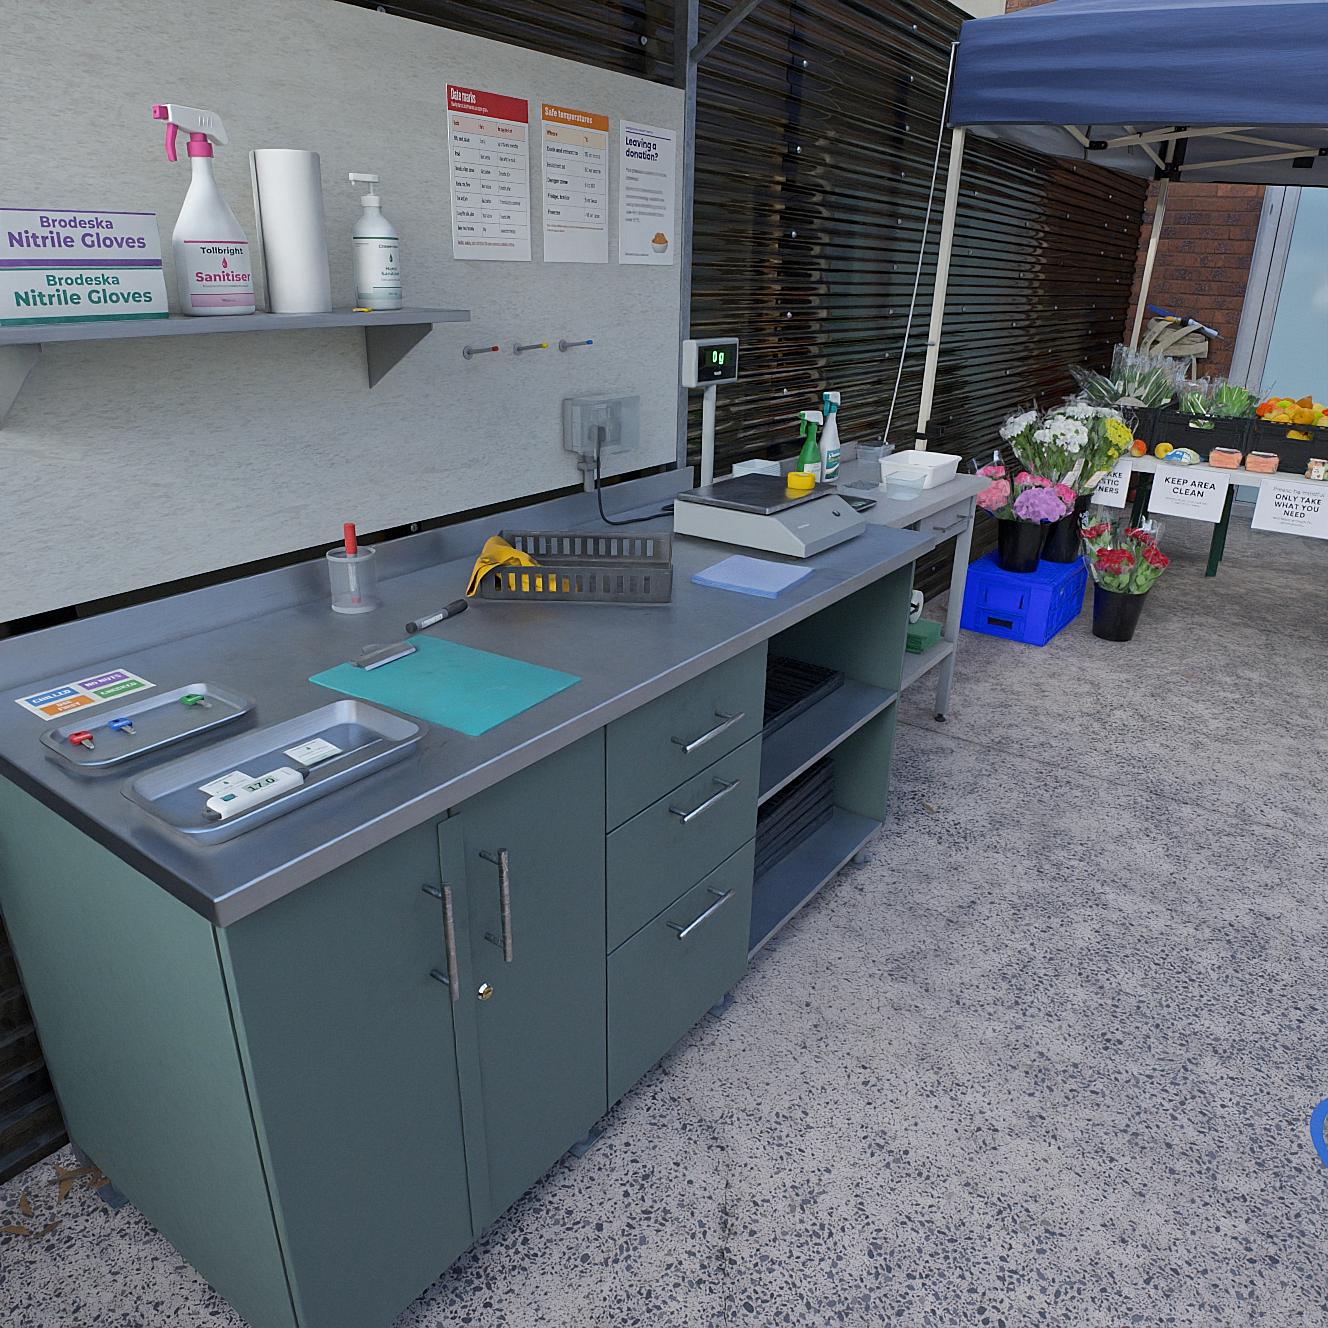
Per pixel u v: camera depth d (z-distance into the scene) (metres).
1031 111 2.939
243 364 1.542
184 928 1.003
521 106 1.869
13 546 1.327
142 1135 1.324
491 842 1.255
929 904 2.445
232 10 1.388
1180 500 4.237
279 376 1.598
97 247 1.179
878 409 3.713
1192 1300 1.474
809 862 2.382
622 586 1.832
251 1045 1.011
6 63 1.179
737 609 1.738
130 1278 1.471
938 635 3.326
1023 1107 1.840
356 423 1.743
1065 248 6.750
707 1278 1.508
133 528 1.460
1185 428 4.299
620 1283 1.497
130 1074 1.269
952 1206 1.636
